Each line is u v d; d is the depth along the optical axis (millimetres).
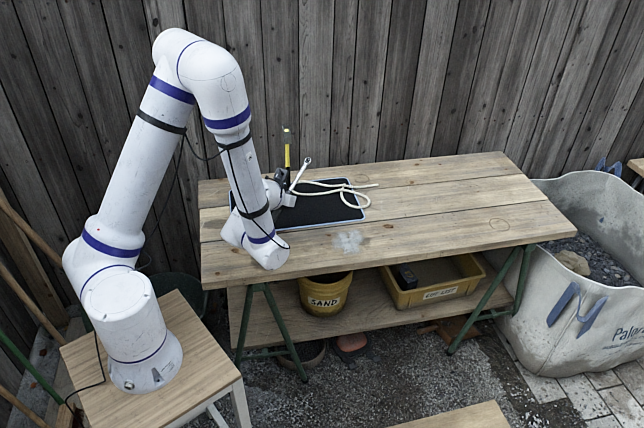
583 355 1880
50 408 1895
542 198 1849
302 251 1583
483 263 2249
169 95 1008
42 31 1483
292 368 2089
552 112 2127
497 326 2265
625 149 2414
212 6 1552
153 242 2165
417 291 1906
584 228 2544
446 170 2007
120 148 1822
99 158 1828
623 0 1841
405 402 1971
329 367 2113
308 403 1970
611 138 2341
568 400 1975
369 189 1886
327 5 1629
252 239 1285
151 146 1038
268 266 1314
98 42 1547
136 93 1692
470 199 1836
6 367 1856
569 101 2105
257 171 1137
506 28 1822
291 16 1630
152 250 2195
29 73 1559
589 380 2054
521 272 1860
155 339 1066
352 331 1933
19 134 1690
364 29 1714
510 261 1784
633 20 1910
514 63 1936
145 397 1107
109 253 1085
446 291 1993
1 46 1483
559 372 1987
